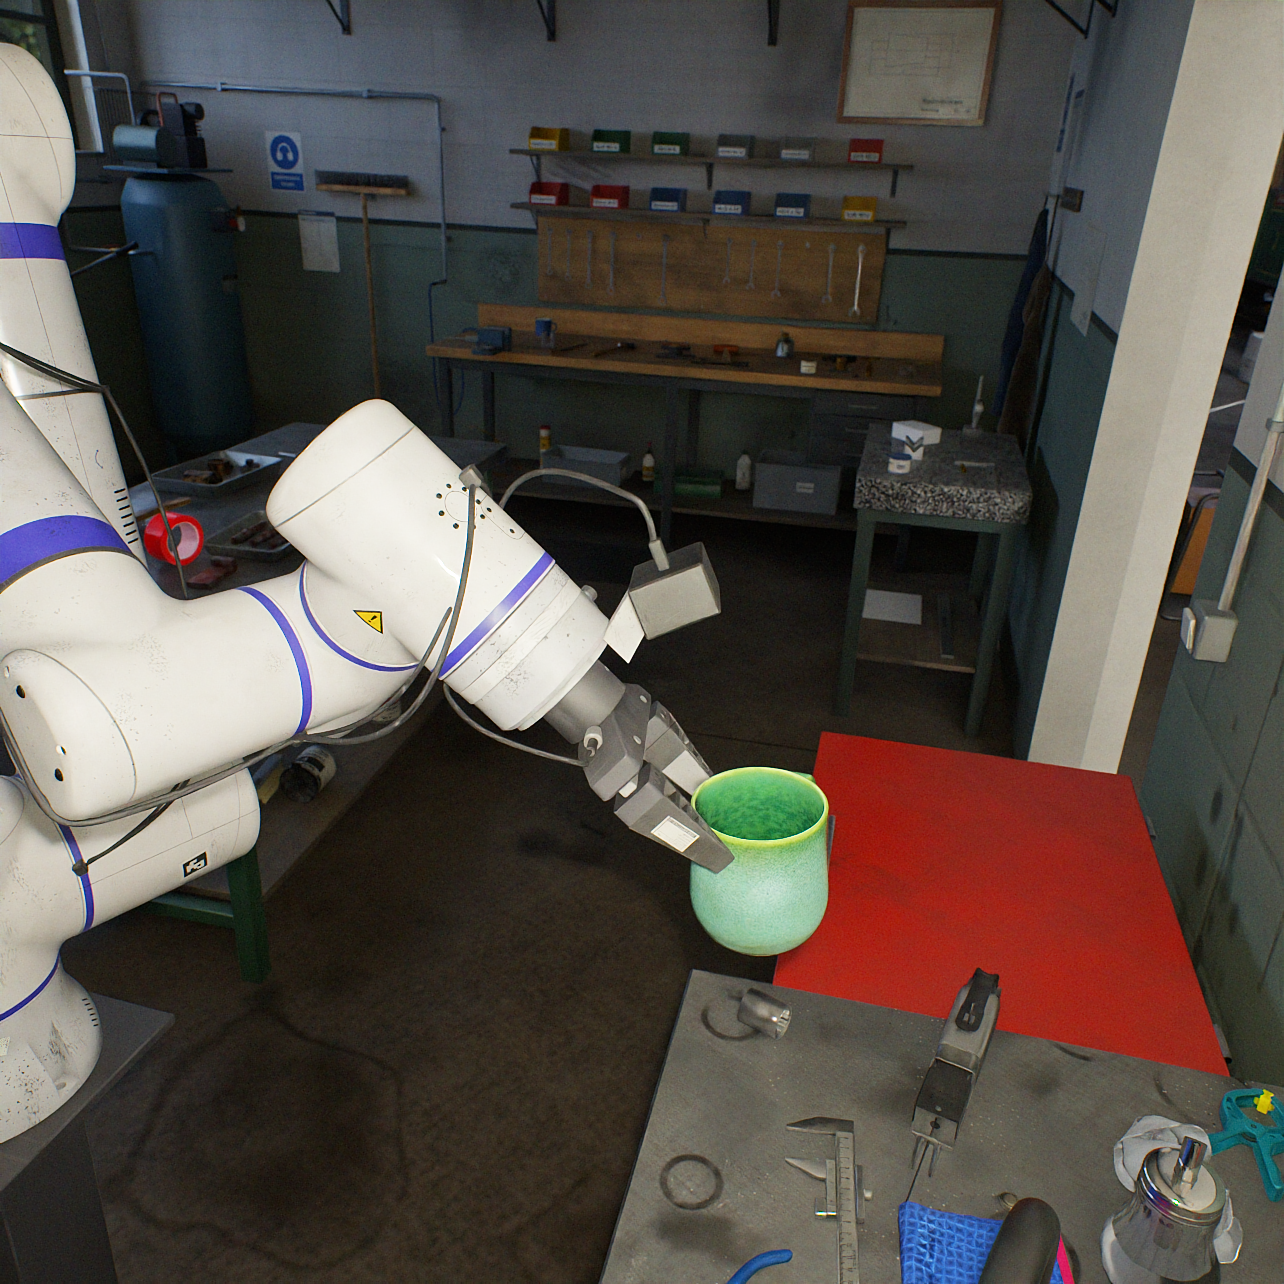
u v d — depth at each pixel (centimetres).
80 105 554.5
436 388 579.9
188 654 61.4
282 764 295.1
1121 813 162.0
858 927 135.6
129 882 100.6
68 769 57.1
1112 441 290.9
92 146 561.4
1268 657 146.3
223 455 315.3
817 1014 109.1
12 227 88.9
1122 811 162.5
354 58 548.2
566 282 565.2
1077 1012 123.8
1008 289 519.9
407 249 579.6
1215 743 162.7
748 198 522.8
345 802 285.3
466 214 565.1
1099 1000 125.7
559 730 66.5
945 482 343.4
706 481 544.3
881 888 143.0
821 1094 99.9
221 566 238.9
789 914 67.0
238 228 562.3
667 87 519.9
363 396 618.7
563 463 556.2
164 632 61.7
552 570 64.3
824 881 68.6
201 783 65.0
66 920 97.3
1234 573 159.7
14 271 89.2
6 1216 103.0
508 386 596.3
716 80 513.9
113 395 588.5
